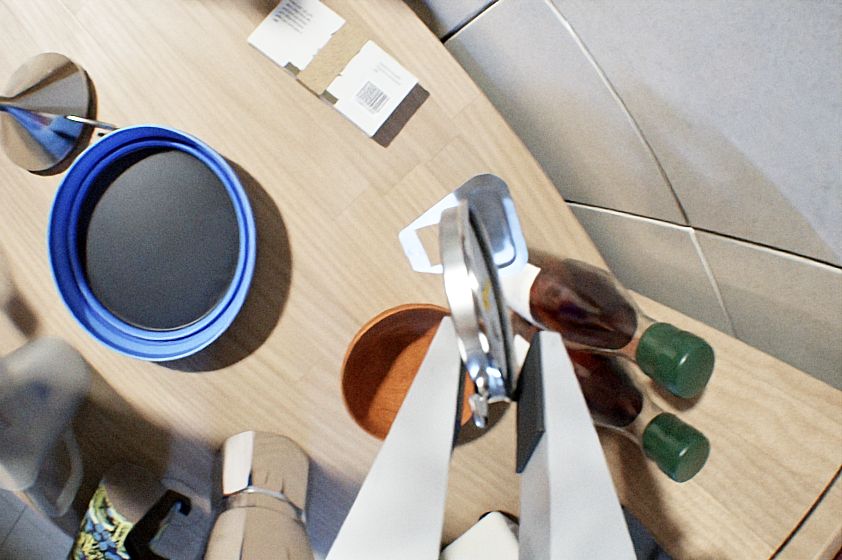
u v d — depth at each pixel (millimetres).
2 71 259
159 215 328
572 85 290
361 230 376
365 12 332
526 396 121
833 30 100
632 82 234
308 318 384
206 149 313
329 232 371
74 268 312
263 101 332
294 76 322
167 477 388
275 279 370
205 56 311
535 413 107
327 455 420
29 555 1226
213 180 336
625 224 387
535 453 107
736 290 292
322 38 316
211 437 389
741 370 273
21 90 233
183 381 370
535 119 380
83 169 292
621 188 346
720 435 253
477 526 462
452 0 319
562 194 461
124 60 293
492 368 111
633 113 257
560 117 341
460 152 379
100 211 315
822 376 244
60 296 294
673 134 238
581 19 225
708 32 157
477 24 322
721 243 271
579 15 223
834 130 130
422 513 83
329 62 322
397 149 367
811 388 218
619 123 279
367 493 85
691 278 346
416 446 95
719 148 210
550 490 88
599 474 91
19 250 304
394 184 373
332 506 436
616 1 190
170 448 382
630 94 245
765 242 226
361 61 327
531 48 293
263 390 390
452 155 378
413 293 400
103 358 347
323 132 350
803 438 202
